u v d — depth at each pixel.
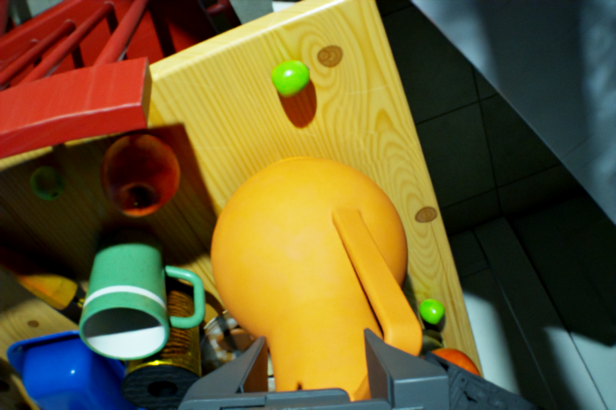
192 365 0.556
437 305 0.674
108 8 0.673
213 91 0.474
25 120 0.358
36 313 0.609
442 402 0.214
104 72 0.390
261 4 1.191
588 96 0.528
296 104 0.495
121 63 0.397
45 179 0.475
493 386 0.456
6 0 0.933
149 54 0.747
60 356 0.618
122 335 0.532
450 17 0.458
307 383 0.374
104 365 0.656
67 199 0.520
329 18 0.449
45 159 0.489
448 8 0.452
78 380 0.605
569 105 0.532
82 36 0.561
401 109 0.514
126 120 0.363
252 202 0.451
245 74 0.469
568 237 1.613
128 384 0.545
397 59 1.323
